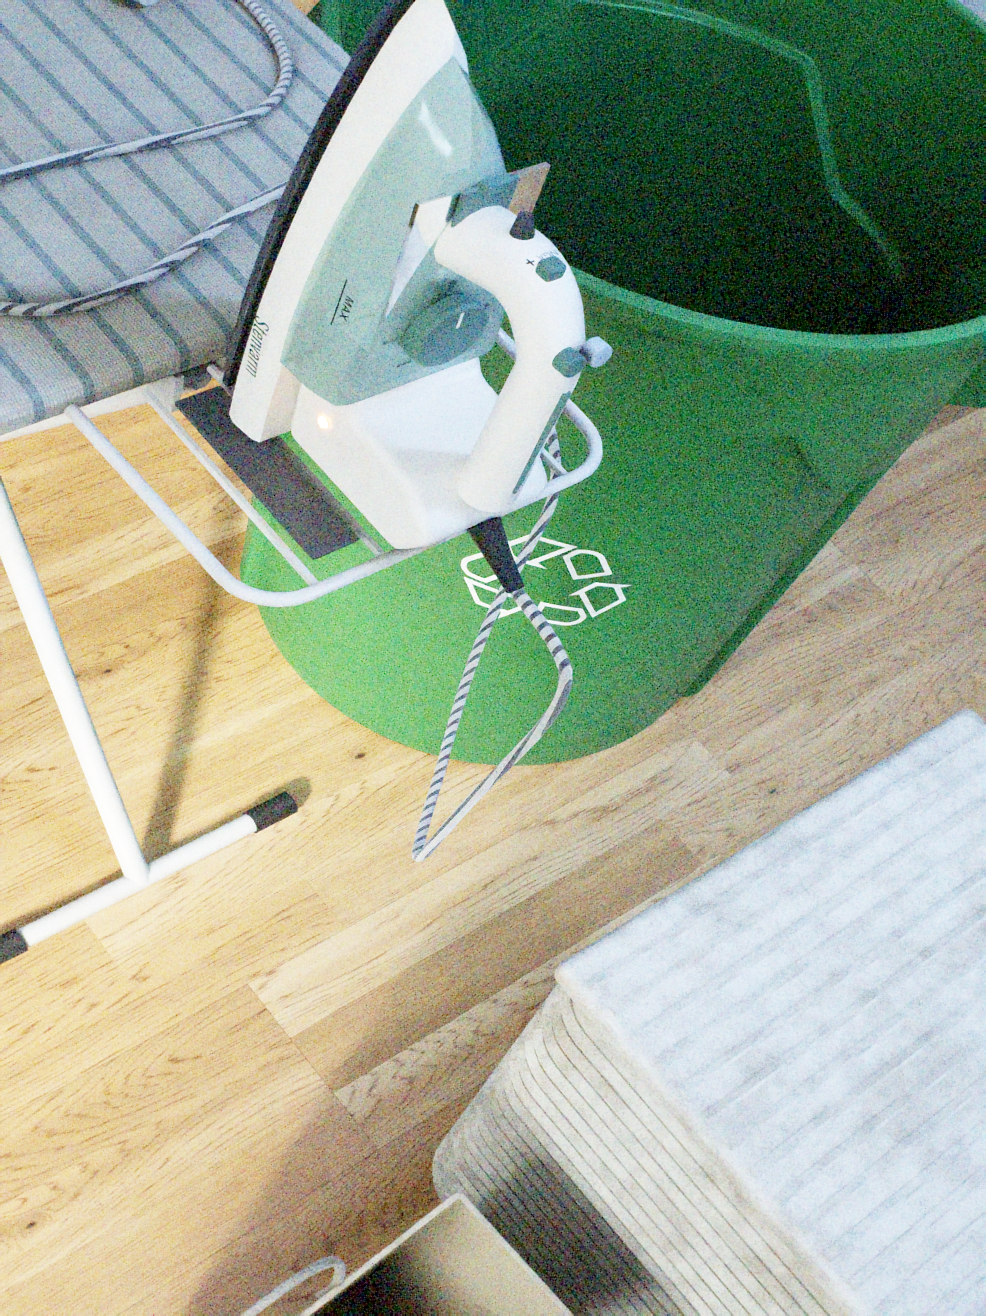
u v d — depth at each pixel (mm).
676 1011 1007
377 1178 1481
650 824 1764
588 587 1419
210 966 1562
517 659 1539
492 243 675
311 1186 1463
